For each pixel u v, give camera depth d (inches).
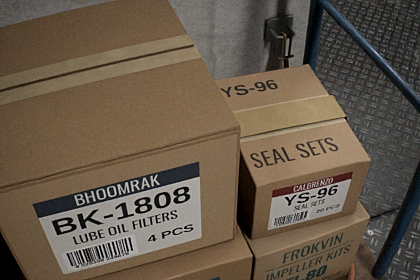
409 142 52.63
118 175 20.54
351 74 60.57
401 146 52.23
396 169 50.02
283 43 38.48
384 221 45.65
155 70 23.53
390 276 41.60
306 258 30.26
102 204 21.41
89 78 23.19
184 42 25.03
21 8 31.24
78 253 23.20
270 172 26.25
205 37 37.96
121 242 23.67
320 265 31.68
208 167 22.03
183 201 23.06
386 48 64.51
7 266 41.66
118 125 21.04
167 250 25.35
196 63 23.86
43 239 21.71
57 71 23.62
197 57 24.16
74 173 19.67
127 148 20.14
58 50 24.83
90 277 24.86
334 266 32.71
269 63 41.84
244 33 38.89
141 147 20.17
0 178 19.06
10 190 19.11
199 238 25.53
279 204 27.28
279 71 31.98
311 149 27.34
